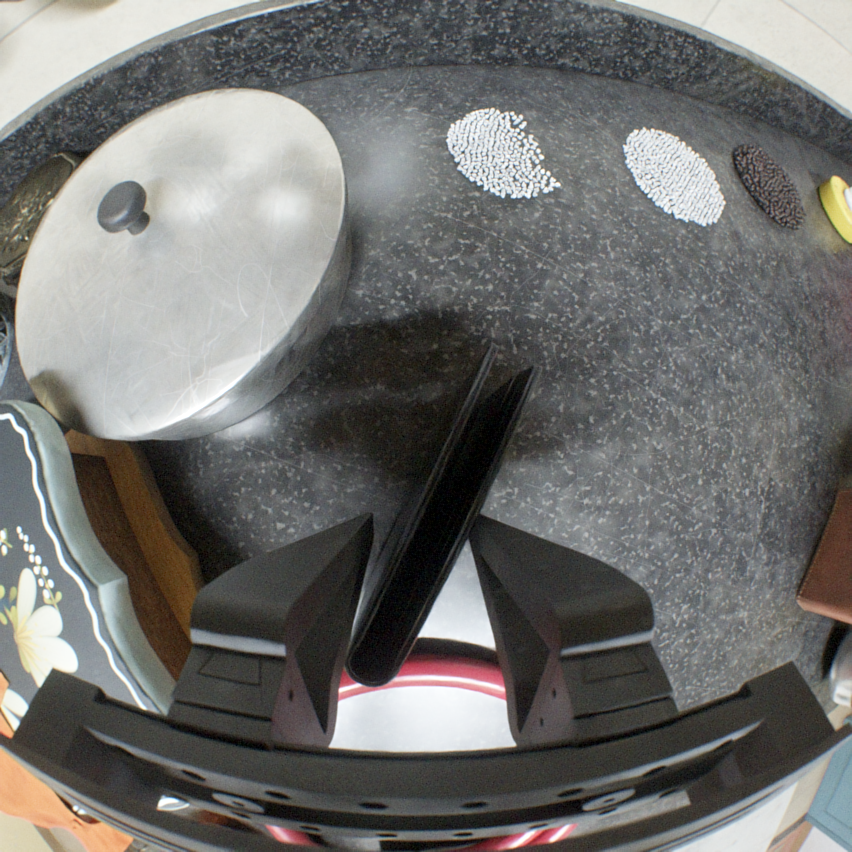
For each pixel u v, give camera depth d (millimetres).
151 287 142
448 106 216
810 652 195
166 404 141
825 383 213
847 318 221
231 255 145
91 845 122
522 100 219
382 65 213
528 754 51
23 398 188
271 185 148
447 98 216
